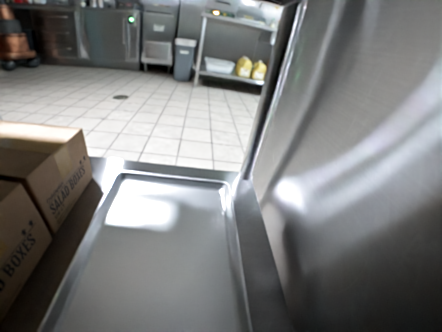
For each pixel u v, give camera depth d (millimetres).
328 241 318
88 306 280
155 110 1665
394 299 186
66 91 1803
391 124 221
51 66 2729
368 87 260
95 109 1516
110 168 586
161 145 1208
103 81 2263
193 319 299
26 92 1646
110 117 1428
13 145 344
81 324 257
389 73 225
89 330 253
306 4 444
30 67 2545
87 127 1249
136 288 324
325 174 352
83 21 2465
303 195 419
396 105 215
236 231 447
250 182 651
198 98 2140
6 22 1979
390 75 223
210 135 1427
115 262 355
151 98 1921
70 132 423
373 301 211
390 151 221
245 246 445
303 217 407
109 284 318
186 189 571
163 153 1140
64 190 396
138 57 2855
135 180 557
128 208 474
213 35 2689
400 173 205
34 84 1879
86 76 2392
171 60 2961
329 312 280
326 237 325
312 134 407
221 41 2744
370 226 238
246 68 2442
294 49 506
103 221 424
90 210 444
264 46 2804
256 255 429
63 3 2606
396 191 208
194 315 305
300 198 430
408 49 198
